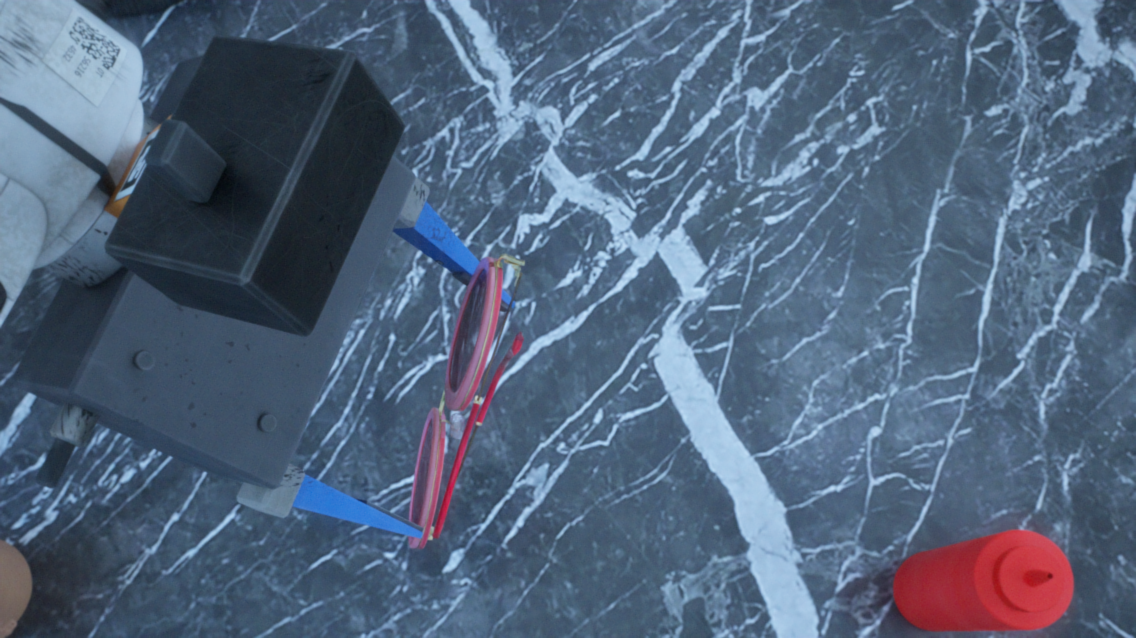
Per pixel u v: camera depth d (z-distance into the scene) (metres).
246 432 0.349
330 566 0.750
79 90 0.285
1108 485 0.759
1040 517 0.754
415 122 0.823
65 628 0.742
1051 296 0.789
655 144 0.817
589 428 0.770
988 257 0.796
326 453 0.767
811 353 0.781
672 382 0.777
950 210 0.804
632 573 0.748
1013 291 0.790
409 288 0.794
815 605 0.742
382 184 0.381
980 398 0.773
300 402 0.363
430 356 0.782
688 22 0.840
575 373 0.779
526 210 0.806
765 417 0.771
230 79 0.269
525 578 0.747
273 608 0.744
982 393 0.774
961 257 0.796
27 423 0.774
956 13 0.840
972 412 0.771
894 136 0.818
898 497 0.758
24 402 0.777
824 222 0.803
